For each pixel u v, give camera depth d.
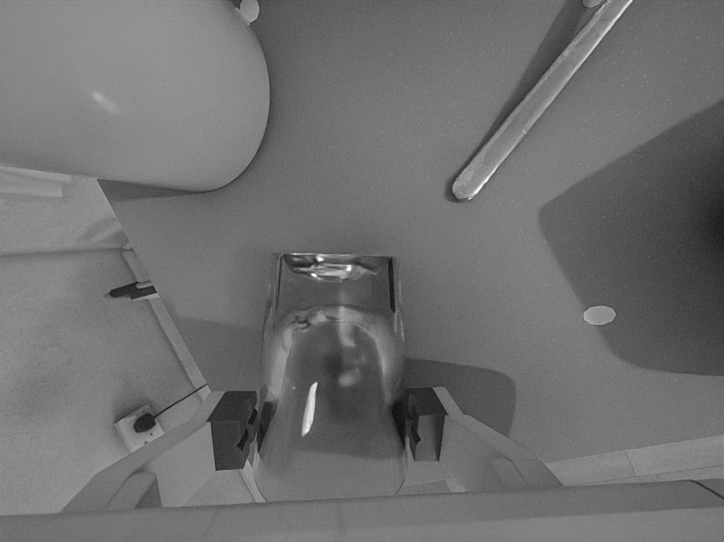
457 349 0.107
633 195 0.083
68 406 0.750
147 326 1.013
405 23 0.091
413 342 0.112
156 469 0.065
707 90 0.074
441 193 0.098
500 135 0.087
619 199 0.084
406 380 0.116
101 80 0.058
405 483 0.127
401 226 0.104
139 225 0.142
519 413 0.105
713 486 0.053
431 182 0.098
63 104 0.056
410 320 0.111
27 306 0.761
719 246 0.079
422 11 0.089
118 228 0.908
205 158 0.094
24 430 0.668
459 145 0.093
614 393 0.095
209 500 0.955
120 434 0.816
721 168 0.076
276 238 0.121
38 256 0.825
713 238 0.080
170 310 0.148
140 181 0.093
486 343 0.104
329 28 0.098
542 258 0.093
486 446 0.072
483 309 0.102
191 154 0.089
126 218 0.144
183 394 1.025
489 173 0.090
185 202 0.131
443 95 0.092
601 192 0.085
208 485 0.972
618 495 0.051
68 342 0.804
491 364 0.105
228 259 0.130
